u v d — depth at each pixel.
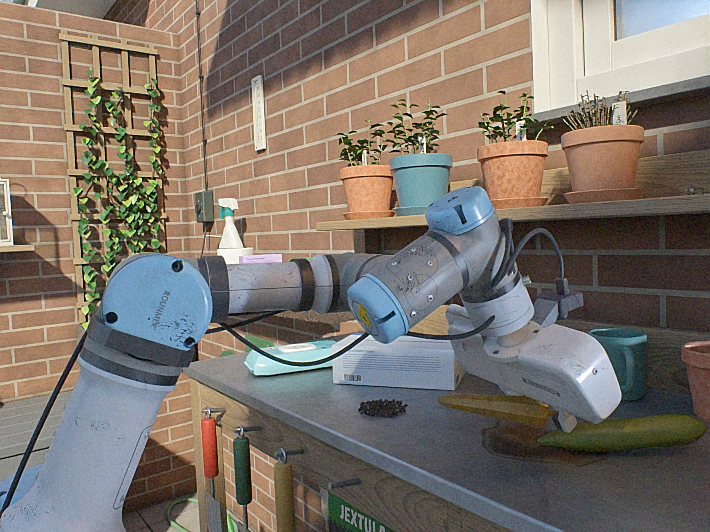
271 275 0.529
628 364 0.713
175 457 2.325
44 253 2.004
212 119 2.083
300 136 1.608
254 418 0.896
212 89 2.066
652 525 0.441
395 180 1.055
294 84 1.615
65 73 2.025
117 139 2.108
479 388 0.848
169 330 0.378
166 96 2.277
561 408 0.525
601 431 0.577
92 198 2.104
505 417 0.589
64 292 2.048
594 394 0.480
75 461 0.373
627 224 0.872
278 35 1.668
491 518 0.496
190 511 2.208
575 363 0.479
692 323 0.805
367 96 1.357
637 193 0.740
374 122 1.343
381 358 0.877
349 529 1.164
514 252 0.503
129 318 0.367
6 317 1.930
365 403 0.788
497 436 0.648
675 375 0.784
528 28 0.989
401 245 1.296
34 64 1.971
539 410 0.579
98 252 2.121
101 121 2.108
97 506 0.379
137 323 0.370
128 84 2.169
